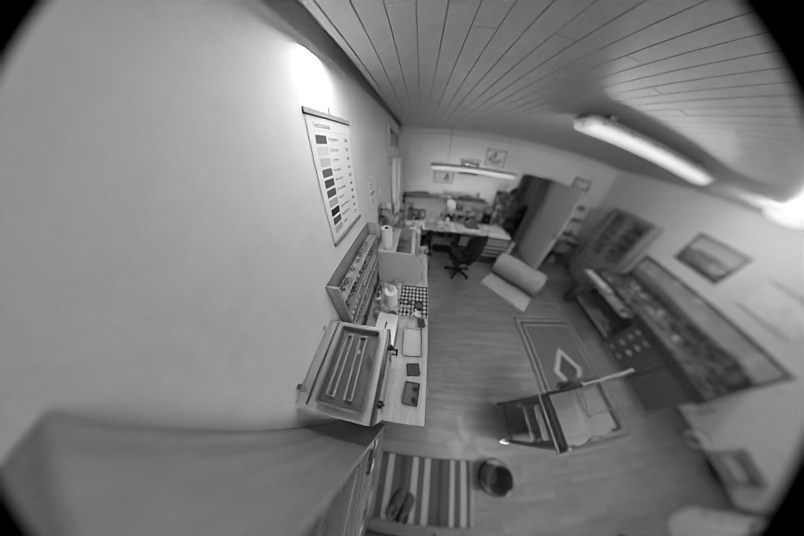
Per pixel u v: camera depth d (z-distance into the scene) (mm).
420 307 1553
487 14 197
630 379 1209
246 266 332
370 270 1369
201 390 212
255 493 114
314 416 656
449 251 3014
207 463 121
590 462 831
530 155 2329
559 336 2014
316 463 262
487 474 904
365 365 647
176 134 137
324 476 217
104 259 88
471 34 279
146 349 134
